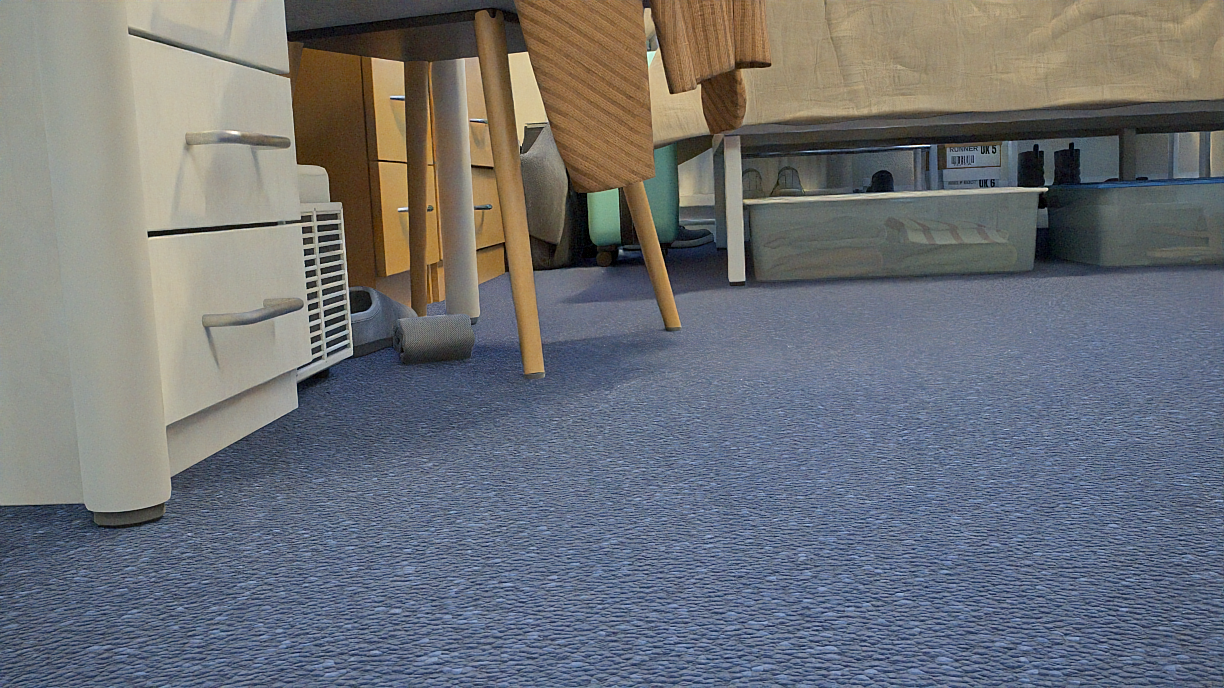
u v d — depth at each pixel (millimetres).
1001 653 479
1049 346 1320
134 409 723
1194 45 2135
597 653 499
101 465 721
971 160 3891
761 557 617
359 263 1858
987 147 3884
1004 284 2091
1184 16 2132
